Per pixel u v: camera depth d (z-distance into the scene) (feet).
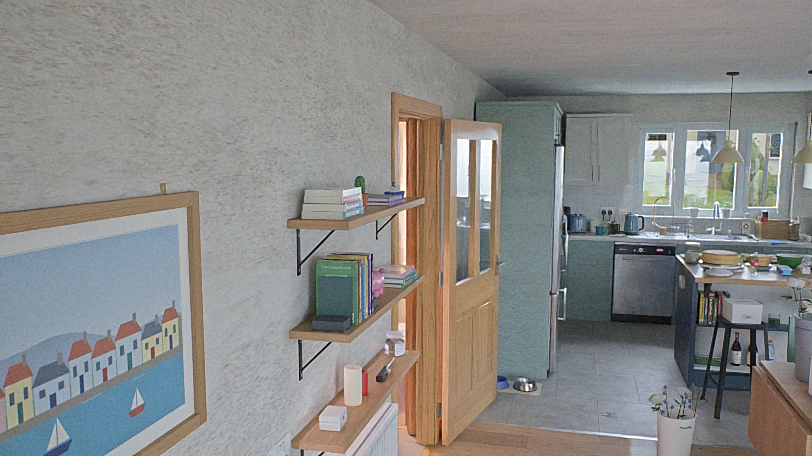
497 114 17.619
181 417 4.883
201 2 5.009
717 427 15.046
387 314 10.272
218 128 5.303
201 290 5.003
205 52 5.085
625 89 22.430
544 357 18.091
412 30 11.129
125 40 4.193
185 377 4.916
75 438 3.844
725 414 15.779
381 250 9.842
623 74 17.802
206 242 5.187
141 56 4.350
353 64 8.370
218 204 5.342
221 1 5.284
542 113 17.345
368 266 7.301
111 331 4.113
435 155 13.387
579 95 25.080
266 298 6.228
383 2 8.972
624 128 23.887
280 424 6.620
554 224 17.802
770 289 17.359
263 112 6.045
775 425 10.318
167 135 4.652
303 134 6.933
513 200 17.787
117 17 4.114
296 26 6.676
